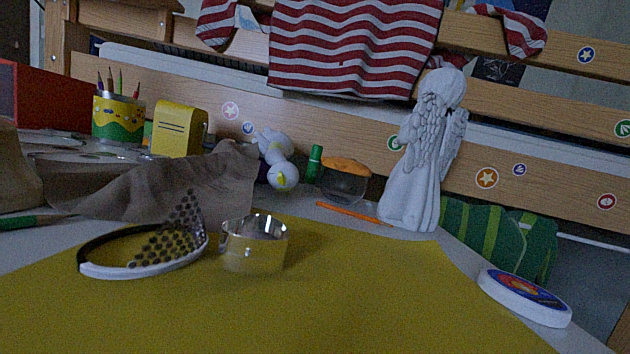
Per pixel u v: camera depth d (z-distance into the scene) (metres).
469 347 0.117
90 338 0.078
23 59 3.459
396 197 0.310
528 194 0.481
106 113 0.392
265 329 0.098
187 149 0.393
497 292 0.171
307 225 0.238
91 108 0.458
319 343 0.098
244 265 0.131
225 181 0.265
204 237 0.142
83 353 0.073
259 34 0.480
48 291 0.092
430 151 0.316
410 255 0.225
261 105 0.501
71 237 0.130
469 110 0.471
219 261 0.134
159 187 0.203
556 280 1.139
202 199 0.222
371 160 0.499
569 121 0.453
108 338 0.079
